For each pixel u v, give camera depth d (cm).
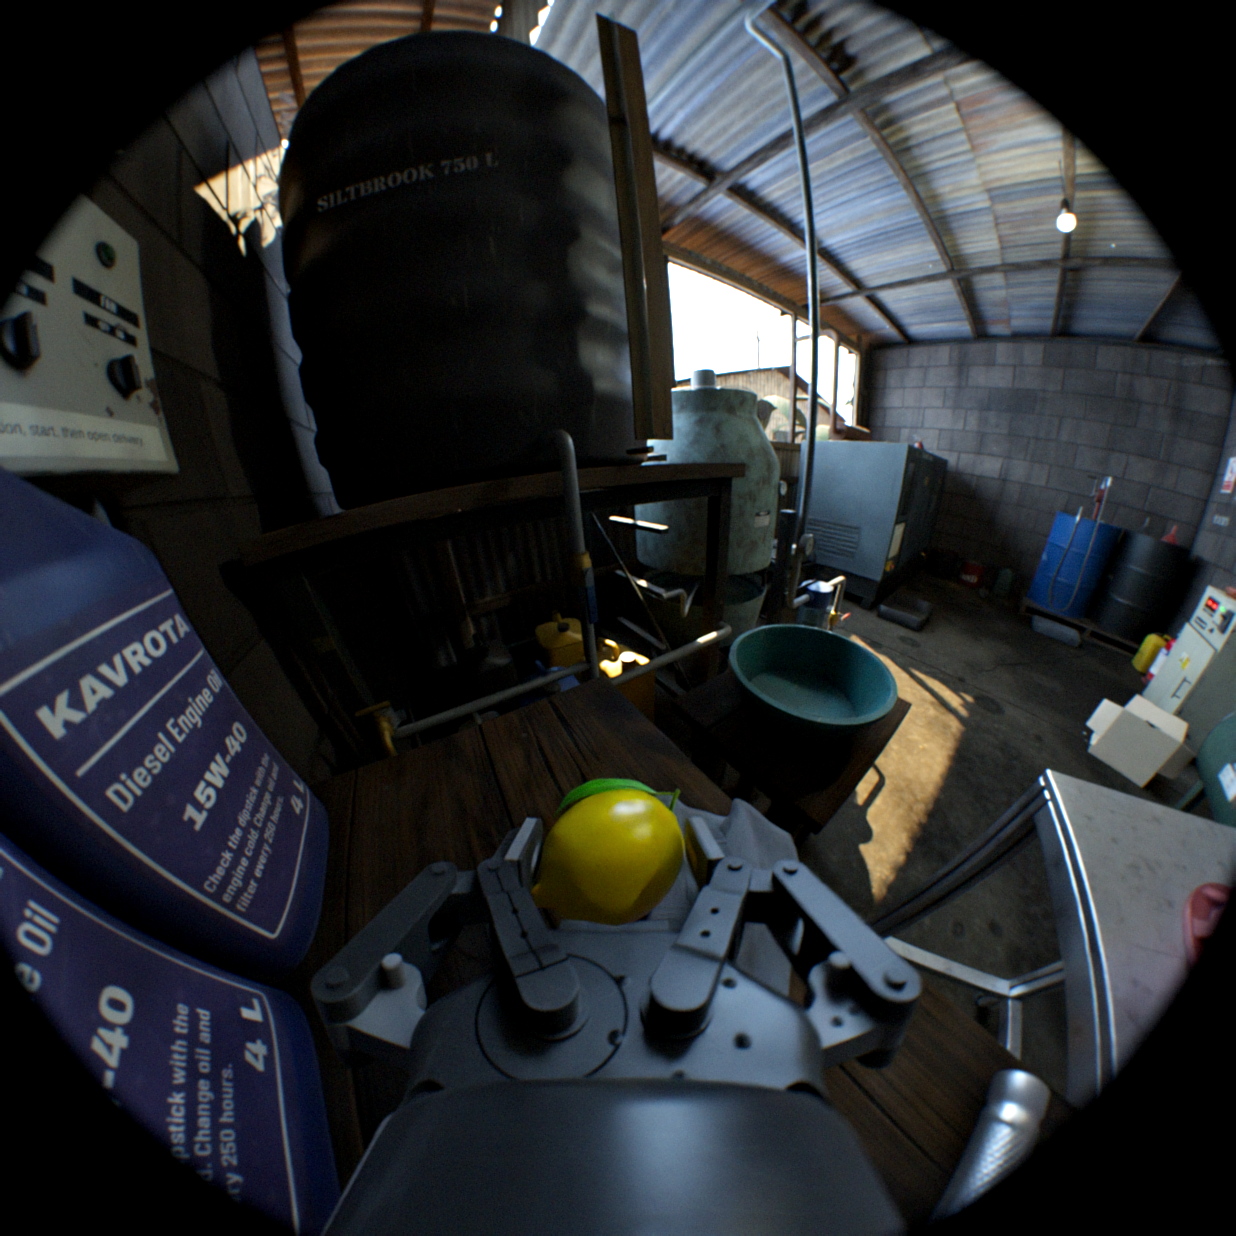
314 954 13.5
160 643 10.8
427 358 42.9
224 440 35.8
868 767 45.6
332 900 17.1
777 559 99.2
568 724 34.7
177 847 8.3
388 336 39.6
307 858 17.5
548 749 31.6
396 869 20.2
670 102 49.7
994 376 171.3
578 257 43.8
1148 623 93.1
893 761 104.1
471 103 20.6
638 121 27.7
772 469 124.2
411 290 35.8
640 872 11.1
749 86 38.5
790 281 176.3
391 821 24.1
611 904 10.3
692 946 5.6
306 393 50.7
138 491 18.7
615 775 28.2
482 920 8.5
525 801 26.2
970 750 97.4
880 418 289.3
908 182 57.2
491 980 5.0
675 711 68.0
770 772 48.8
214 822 11.1
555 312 45.4
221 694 15.4
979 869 28.9
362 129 19.0
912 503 191.3
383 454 50.4
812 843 84.6
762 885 8.5
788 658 71.8
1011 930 41.4
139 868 6.2
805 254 139.6
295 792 19.9
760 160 67.8
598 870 10.8
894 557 208.1
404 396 44.3
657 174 88.6
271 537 35.4
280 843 15.5
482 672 128.7
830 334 174.8
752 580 188.1
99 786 5.6
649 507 143.8
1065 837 16.0
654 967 5.5
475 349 44.1
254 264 37.1
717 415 117.1
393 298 35.9
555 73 21.0
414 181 26.7
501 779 28.5
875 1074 6.9
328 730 55.7
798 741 52.3
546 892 11.0
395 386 43.9
